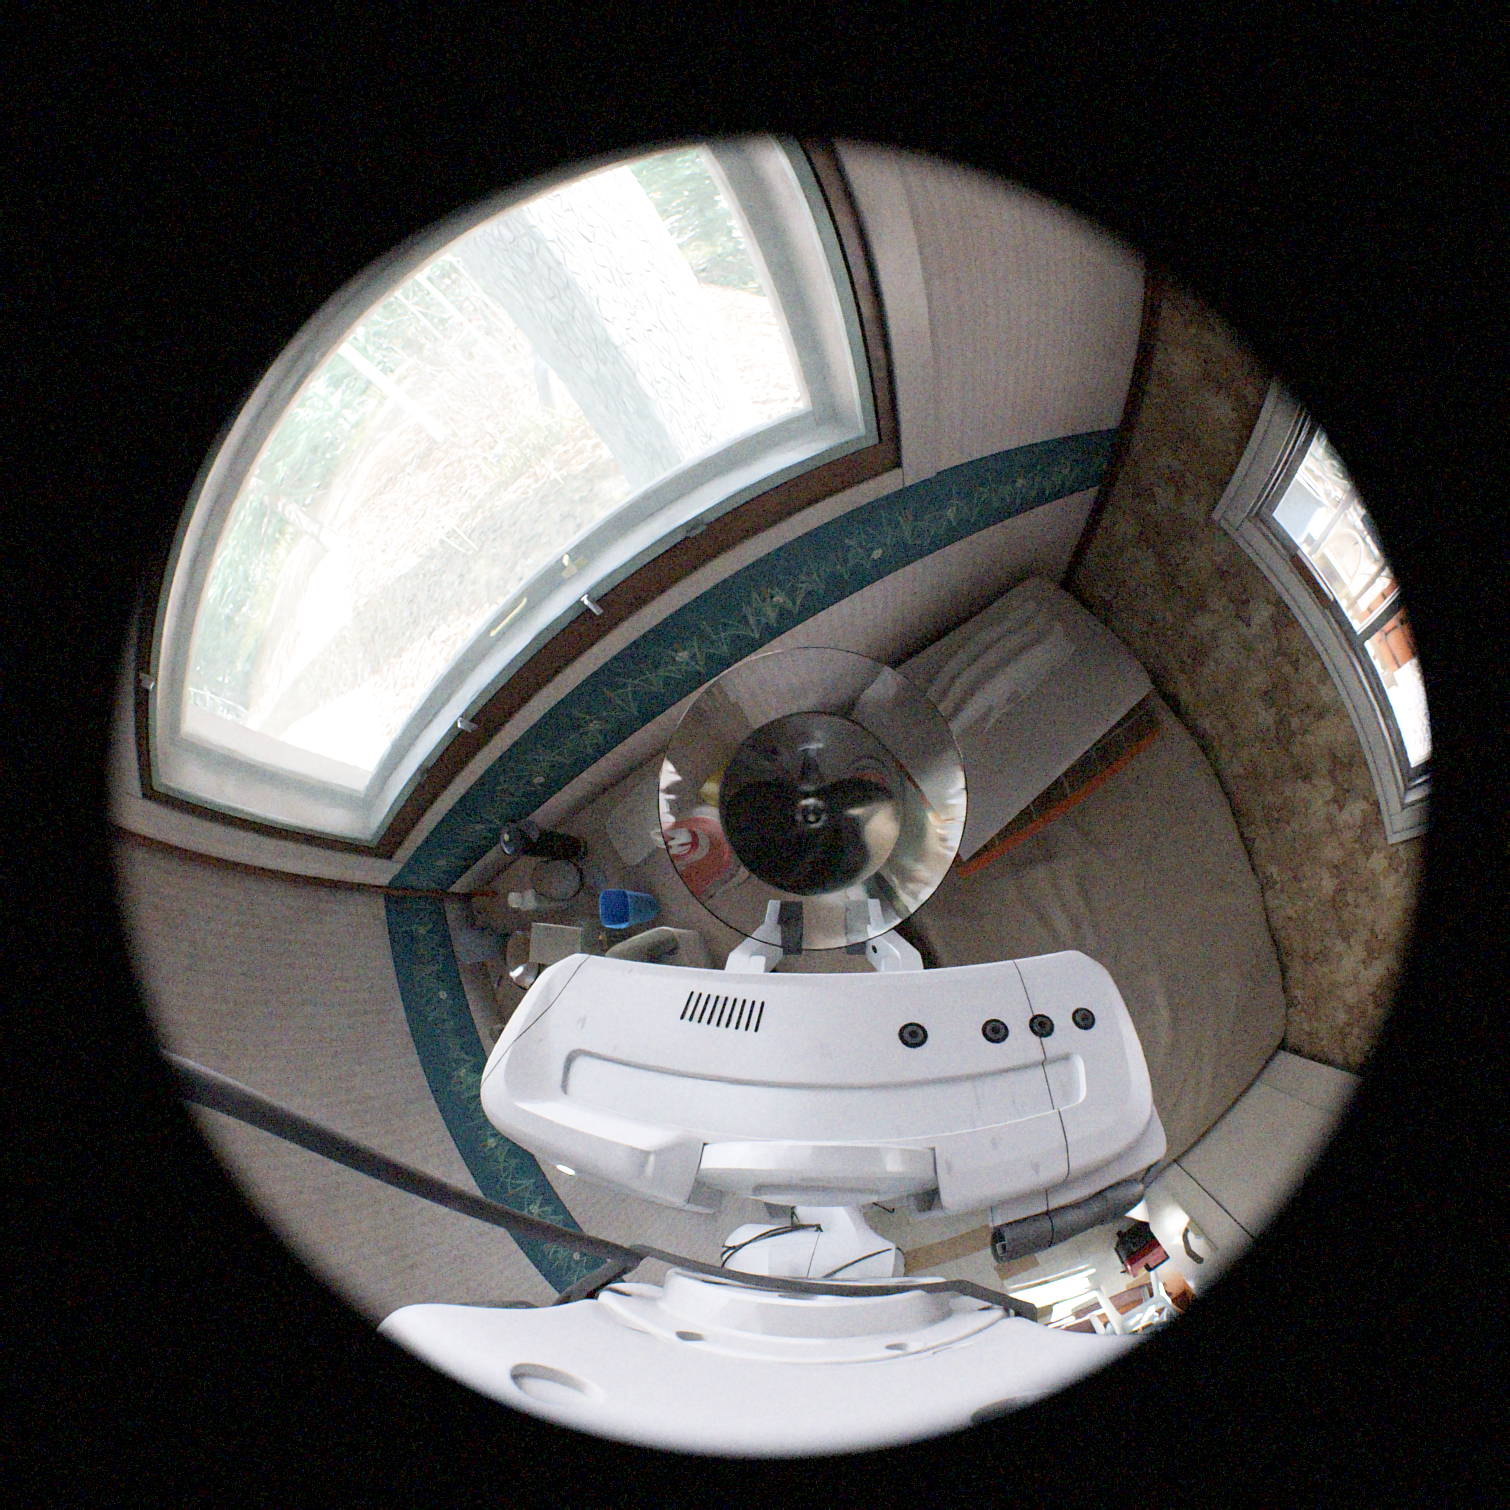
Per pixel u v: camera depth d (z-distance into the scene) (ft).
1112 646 1.948
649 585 1.433
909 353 0.760
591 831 2.405
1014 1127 0.181
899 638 2.758
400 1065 1.421
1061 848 2.433
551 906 2.162
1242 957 1.493
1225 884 1.753
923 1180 0.167
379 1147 0.849
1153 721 2.240
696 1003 0.338
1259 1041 1.071
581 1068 0.274
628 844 2.262
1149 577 1.923
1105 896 2.219
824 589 1.961
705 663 2.077
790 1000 0.335
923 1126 0.210
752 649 2.157
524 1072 0.244
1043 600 2.195
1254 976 1.357
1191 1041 1.533
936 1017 0.294
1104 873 2.261
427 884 2.379
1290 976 1.071
